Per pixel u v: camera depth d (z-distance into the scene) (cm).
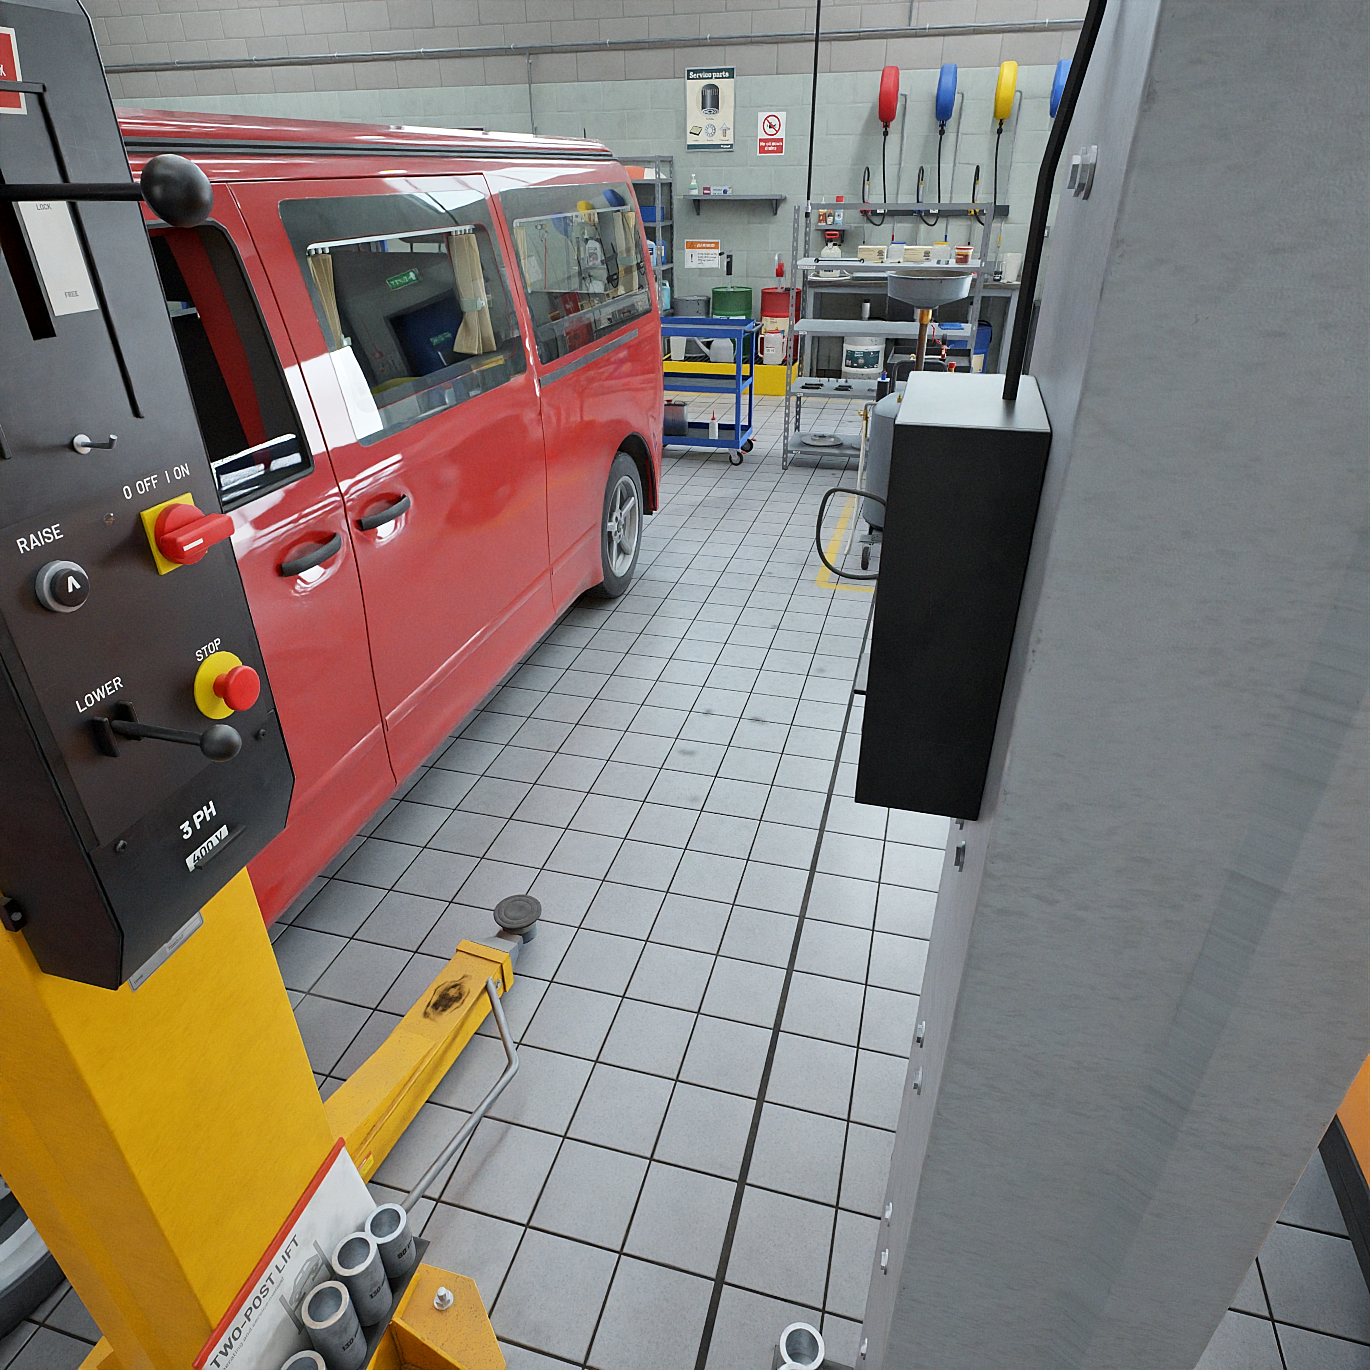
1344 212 29.6
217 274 188.1
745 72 776.9
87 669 66.8
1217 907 43.4
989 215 563.2
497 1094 194.4
